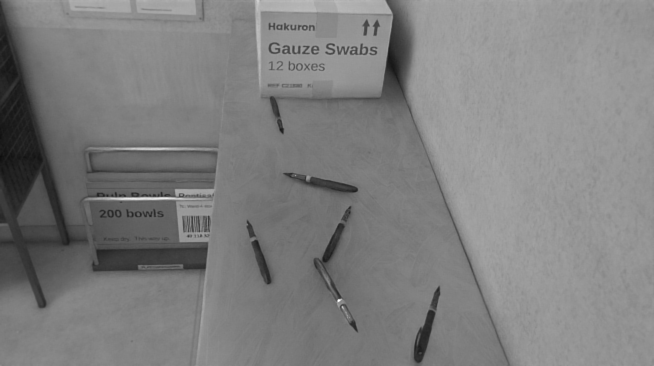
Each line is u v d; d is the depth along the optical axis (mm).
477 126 952
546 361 722
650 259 529
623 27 568
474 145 966
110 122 2332
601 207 605
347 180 1138
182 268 2611
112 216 2539
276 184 1110
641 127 541
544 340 727
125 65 2185
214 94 2302
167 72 2221
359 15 1269
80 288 2483
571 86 663
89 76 2197
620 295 573
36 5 2011
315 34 1283
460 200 1034
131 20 2079
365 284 924
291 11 1243
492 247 890
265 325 844
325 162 1181
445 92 1118
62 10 2031
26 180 2265
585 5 635
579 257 647
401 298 906
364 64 1347
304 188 1107
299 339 829
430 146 1217
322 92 1377
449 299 913
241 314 856
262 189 1094
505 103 843
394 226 1041
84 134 2354
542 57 732
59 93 2228
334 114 1335
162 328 2354
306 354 810
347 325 856
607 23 594
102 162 2448
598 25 610
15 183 2120
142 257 2603
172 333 2338
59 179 2479
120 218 2549
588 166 629
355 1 1322
